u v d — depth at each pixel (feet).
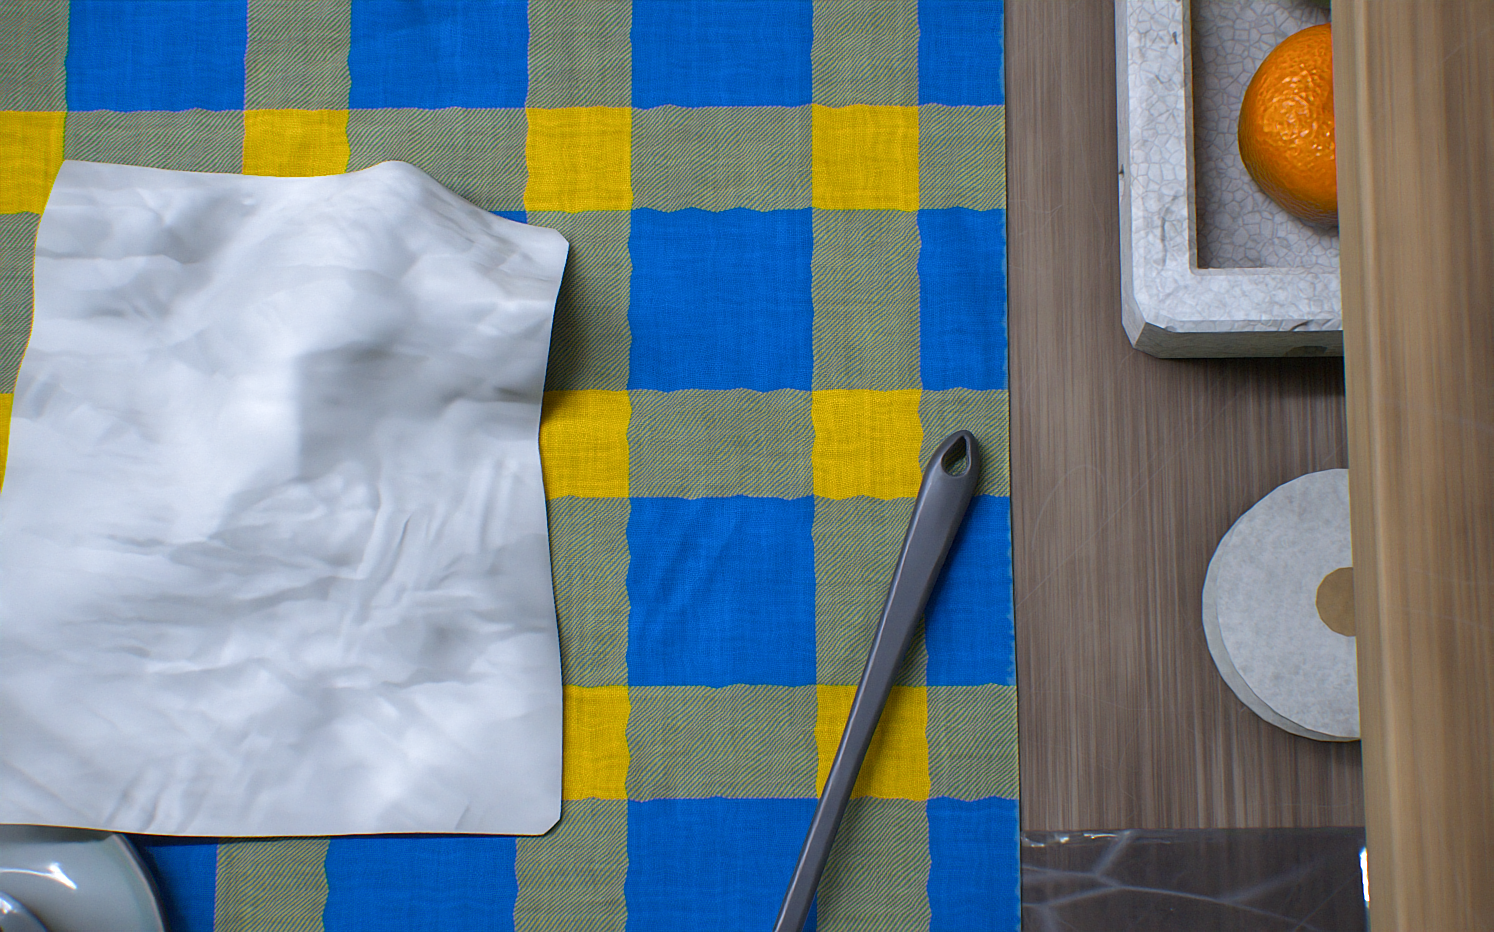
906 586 2.531
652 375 2.615
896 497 2.581
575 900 2.523
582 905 2.521
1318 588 2.444
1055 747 2.532
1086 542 2.568
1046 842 2.516
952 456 2.586
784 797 2.532
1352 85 1.234
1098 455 2.583
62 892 2.529
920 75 2.660
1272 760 2.521
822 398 2.603
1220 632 2.446
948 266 2.622
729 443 2.599
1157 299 2.426
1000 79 2.655
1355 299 1.228
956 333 2.609
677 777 2.540
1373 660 1.192
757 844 2.524
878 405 2.599
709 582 2.574
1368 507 1.200
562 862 2.530
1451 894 1.152
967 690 2.543
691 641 2.564
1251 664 2.435
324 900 2.534
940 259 2.623
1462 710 1.167
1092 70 2.656
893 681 2.514
